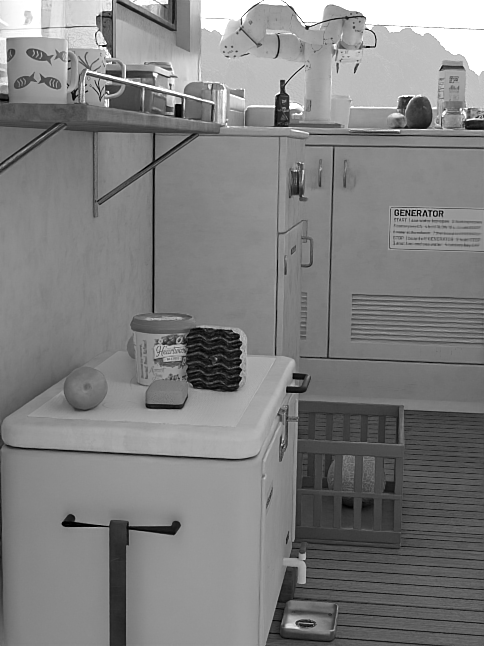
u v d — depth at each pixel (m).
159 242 2.934
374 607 2.180
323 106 3.921
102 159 2.416
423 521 2.690
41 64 1.463
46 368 2.080
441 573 2.361
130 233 2.695
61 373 2.175
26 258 1.944
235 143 2.867
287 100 4.104
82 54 1.613
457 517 2.723
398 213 3.775
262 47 3.934
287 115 4.110
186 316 1.972
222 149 2.874
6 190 1.832
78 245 2.258
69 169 2.177
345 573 2.352
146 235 2.868
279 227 2.885
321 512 2.706
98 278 2.420
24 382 1.958
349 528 2.512
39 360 2.037
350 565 2.398
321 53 3.883
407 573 2.358
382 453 2.469
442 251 3.775
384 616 2.139
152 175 2.911
